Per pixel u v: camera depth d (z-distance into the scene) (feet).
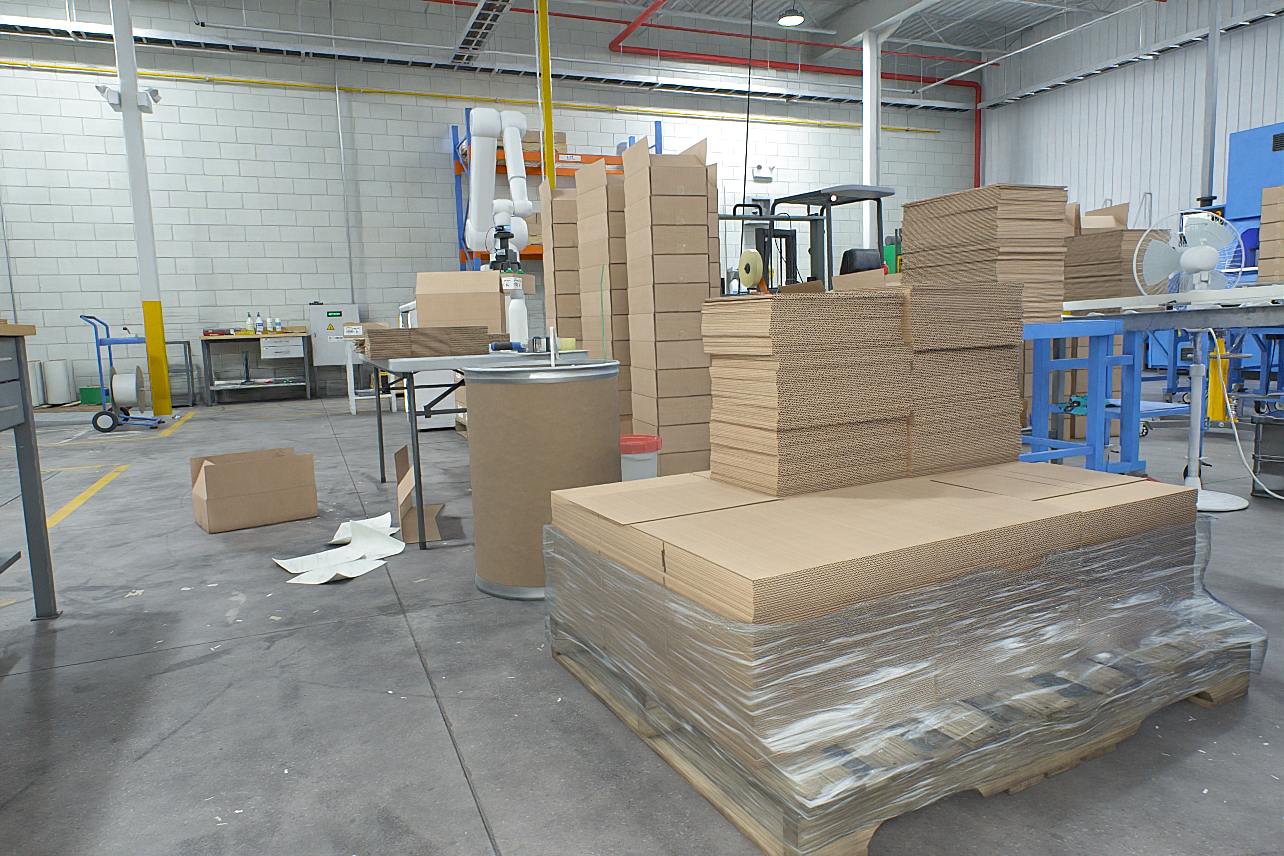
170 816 4.887
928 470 6.912
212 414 29.758
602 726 5.778
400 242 37.396
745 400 6.485
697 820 4.660
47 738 5.903
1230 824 4.483
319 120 35.645
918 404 6.830
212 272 34.601
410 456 18.352
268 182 35.106
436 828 4.671
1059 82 42.500
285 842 4.595
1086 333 9.032
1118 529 5.699
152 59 33.119
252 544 11.127
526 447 8.282
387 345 10.336
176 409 32.315
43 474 17.400
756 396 6.329
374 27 36.156
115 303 33.379
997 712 5.689
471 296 14.971
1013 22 44.853
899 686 4.850
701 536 5.152
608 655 5.973
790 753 4.490
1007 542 5.168
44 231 32.262
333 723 5.964
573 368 8.272
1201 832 4.422
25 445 8.243
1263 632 7.051
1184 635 6.000
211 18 33.771
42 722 6.153
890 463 6.729
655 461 13.430
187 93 33.680
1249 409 21.513
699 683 4.851
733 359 6.600
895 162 47.459
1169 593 6.056
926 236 9.304
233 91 34.304
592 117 40.309
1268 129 29.289
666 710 5.200
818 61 44.685
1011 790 4.803
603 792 4.968
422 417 22.468
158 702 6.414
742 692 4.453
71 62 32.113
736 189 43.687
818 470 6.400
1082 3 38.549
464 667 6.861
